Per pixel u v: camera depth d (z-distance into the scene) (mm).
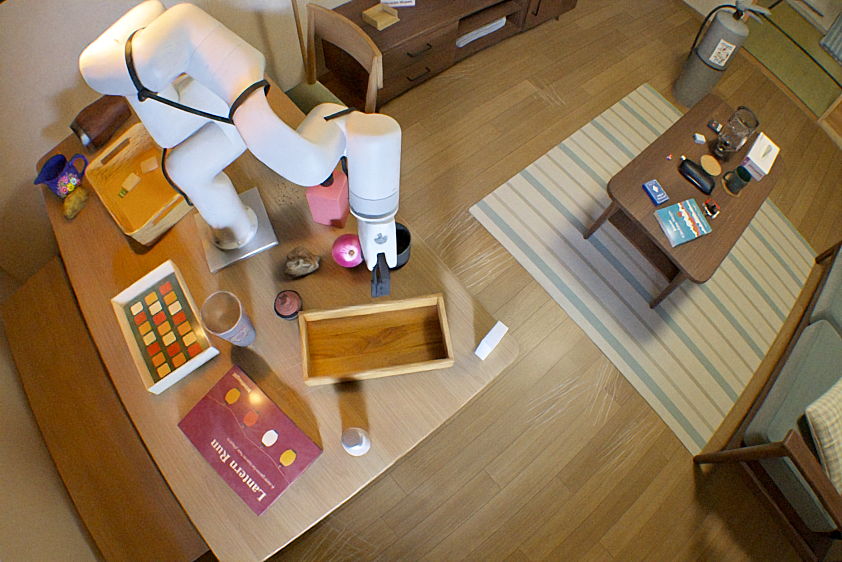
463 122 2160
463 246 1899
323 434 922
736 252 1940
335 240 1032
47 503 998
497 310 1796
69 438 1131
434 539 1457
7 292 1478
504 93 2252
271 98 1274
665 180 1574
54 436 1128
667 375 1701
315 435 921
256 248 1067
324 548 1429
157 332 983
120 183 1147
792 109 2427
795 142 2296
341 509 1488
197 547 1048
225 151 834
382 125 605
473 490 1529
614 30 2549
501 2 2181
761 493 1281
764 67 2575
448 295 1052
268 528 838
